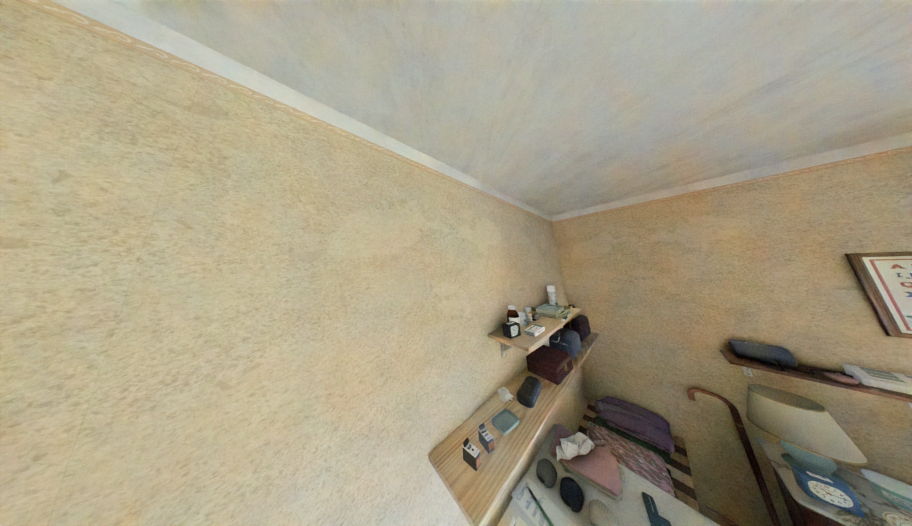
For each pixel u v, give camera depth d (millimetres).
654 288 1110
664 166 843
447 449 481
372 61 382
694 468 942
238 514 269
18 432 192
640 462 790
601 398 1254
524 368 855
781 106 529
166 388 252
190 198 300
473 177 889
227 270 310
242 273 321
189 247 289
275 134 395
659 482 713
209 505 256
